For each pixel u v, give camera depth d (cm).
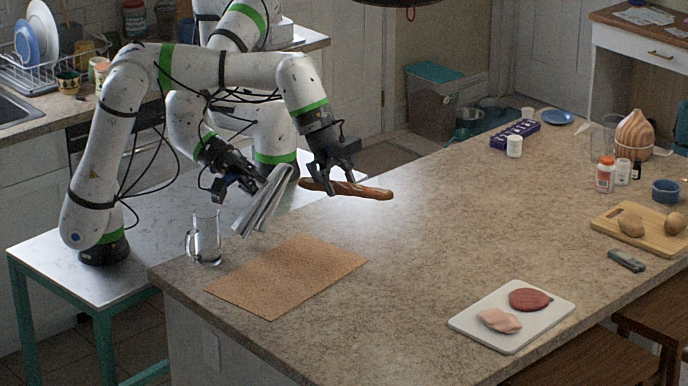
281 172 320.0
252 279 309.5
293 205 360.2
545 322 289.6
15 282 337.3
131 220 351.1
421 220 339.8
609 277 311.2
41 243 338.1
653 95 582.5
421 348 281.7
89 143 294.9
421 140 612.8
